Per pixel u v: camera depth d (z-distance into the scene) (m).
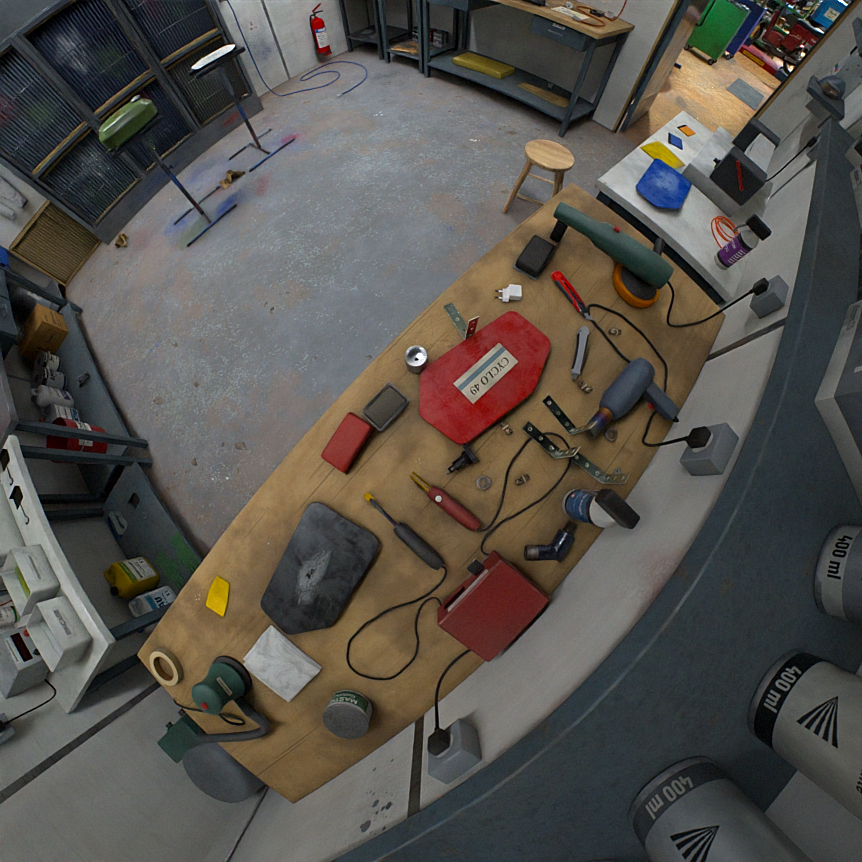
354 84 2.100
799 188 0.629
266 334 1.686
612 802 0.101
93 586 1.030
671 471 0.583
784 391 0.137
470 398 0.683
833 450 0.131
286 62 1.983
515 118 1.993
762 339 0.514
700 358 0.727
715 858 0.052
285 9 1.515
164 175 1.861
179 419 1.615
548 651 0.494
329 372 1.650
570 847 0.096
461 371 0.693
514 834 0.099
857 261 0.159
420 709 0.601
